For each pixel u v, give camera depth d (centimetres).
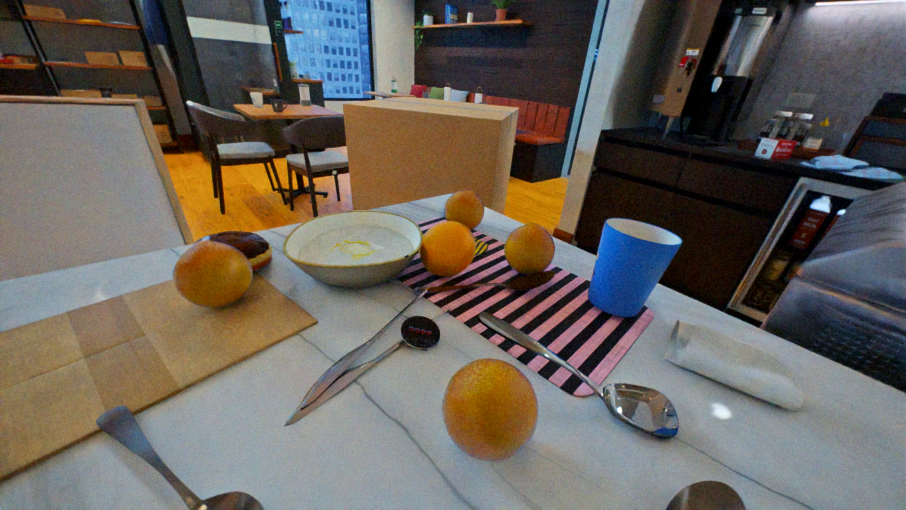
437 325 41.4
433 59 569.5
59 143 75.4
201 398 30.4
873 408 34.9
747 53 168.5
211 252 37.4
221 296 37.8
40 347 33.5
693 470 27.9
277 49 386.9
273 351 35.9
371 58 570.9
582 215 241.5
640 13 188.3
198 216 267.1
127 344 34.7
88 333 35.6
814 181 148.7
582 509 24.8
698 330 41.1
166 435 27.3
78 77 371.9
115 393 29.7
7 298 40.1
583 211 240.0
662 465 28.1
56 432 26.4
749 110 201.2
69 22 325.3
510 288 48.2
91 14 359.5
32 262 83.8
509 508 24.5
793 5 172.8
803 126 167.3
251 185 338.7
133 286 43.8
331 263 45.4
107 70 383.2
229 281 37.8
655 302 49.2
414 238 51.4
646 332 43.1
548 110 427.8
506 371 25.8
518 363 36.9
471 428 23.9
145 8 317.9
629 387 33.9
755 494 26.5
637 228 46.2
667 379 36.4
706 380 36.7
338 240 51.0
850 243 52.9
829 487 27.4
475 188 198.1
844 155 166.2
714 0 167.8
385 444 28.0
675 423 30.5
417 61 601.5
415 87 598.3
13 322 36.8
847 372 39.3
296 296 44.5
